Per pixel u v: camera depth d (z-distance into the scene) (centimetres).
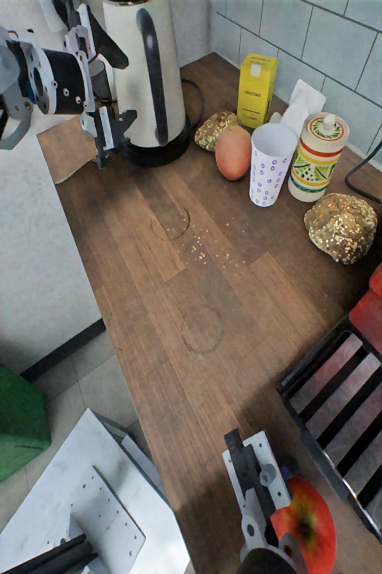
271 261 40.7
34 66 29.2
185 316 37.5
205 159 53.7
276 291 38.2
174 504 27.5
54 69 28.7
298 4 50.0
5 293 90.6
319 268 39.5
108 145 36.6
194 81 69.2
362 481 24.4
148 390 33.1
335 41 46.8
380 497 23.7
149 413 31.8
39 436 106.8
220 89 66.2
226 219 45.6
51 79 28.6
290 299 37.5
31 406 109.6
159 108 41.2
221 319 36.9
